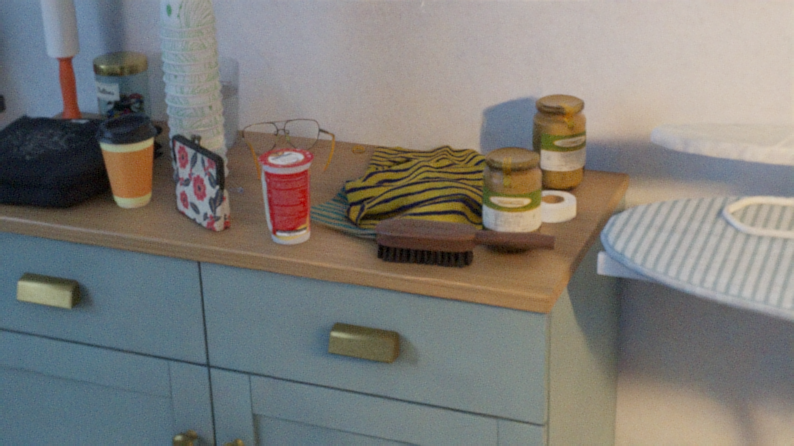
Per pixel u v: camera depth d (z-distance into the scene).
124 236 1.839
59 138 1.999
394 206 1.834
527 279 1.686
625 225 1.681
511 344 1.698
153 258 1.848
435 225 1.734
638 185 2.015
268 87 2.177
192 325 1.868
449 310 1.711
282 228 1.787
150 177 1.919
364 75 2.108
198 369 1.894
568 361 1.799
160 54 2.226
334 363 1.806
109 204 1.935
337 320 1.778
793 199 1.743
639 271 1.592
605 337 2.005
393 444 1.831
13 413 2.065
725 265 1.572
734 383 2.081
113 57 2.181
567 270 1.712
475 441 1.773
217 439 1.930
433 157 2.058
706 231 1.659
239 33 2.158
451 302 1.706
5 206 1.937
